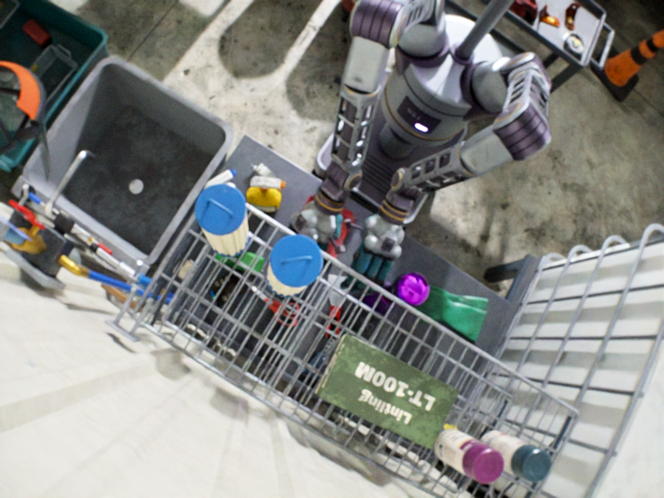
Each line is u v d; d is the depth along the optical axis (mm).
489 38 1707
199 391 883
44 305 700
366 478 994
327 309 1729
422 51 1592
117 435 418
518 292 2241
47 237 759
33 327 555
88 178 1985
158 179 2026
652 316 1276
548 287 2019
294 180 1776
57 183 1877
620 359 1318
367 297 1719
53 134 1682
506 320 2196
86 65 1700
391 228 1524
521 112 1070
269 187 1499
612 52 3125
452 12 2795
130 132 2035
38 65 1866
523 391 1744
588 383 1361
